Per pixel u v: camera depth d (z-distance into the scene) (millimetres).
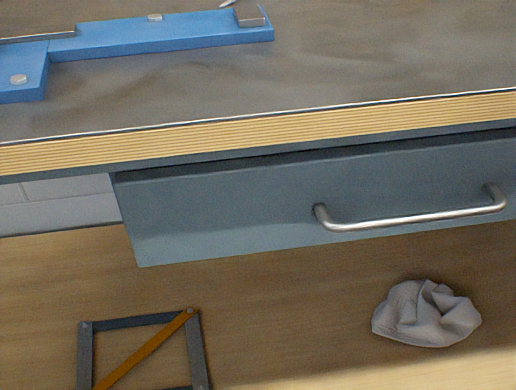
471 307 1120
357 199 537
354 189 528
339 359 1088
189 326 1149
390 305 1131
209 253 557
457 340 1103
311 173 508
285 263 1284
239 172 496
